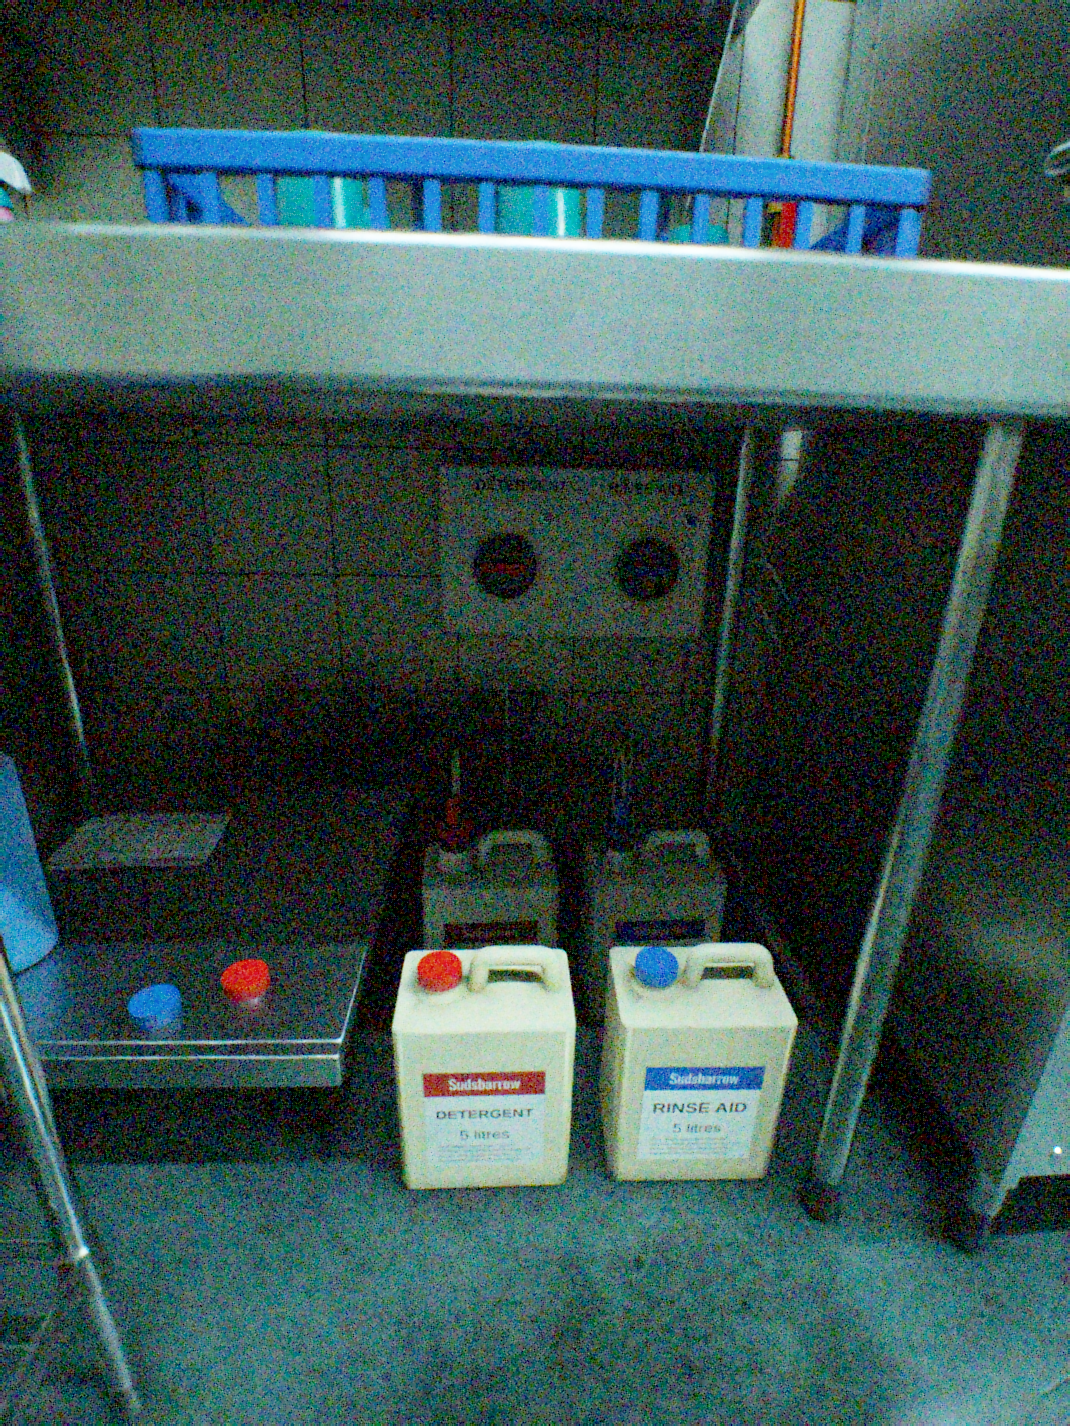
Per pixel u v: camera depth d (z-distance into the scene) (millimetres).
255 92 937
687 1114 781
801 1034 1043
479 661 1232
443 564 1089
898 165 808
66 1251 512
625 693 1267
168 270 376
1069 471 573
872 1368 645
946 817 737
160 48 913
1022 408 426
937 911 750
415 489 1128
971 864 696
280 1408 606
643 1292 706
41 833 1179
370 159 420
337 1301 690
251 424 1081
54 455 1080
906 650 813
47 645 1087
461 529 1071
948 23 708
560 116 966
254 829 1091
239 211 984
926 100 750
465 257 382
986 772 675
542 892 978
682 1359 651
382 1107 906
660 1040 744
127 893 922
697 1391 627
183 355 391
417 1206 785
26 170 918
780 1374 641
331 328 390
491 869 1012
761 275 393
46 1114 476
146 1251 727
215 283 380
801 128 985
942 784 594
